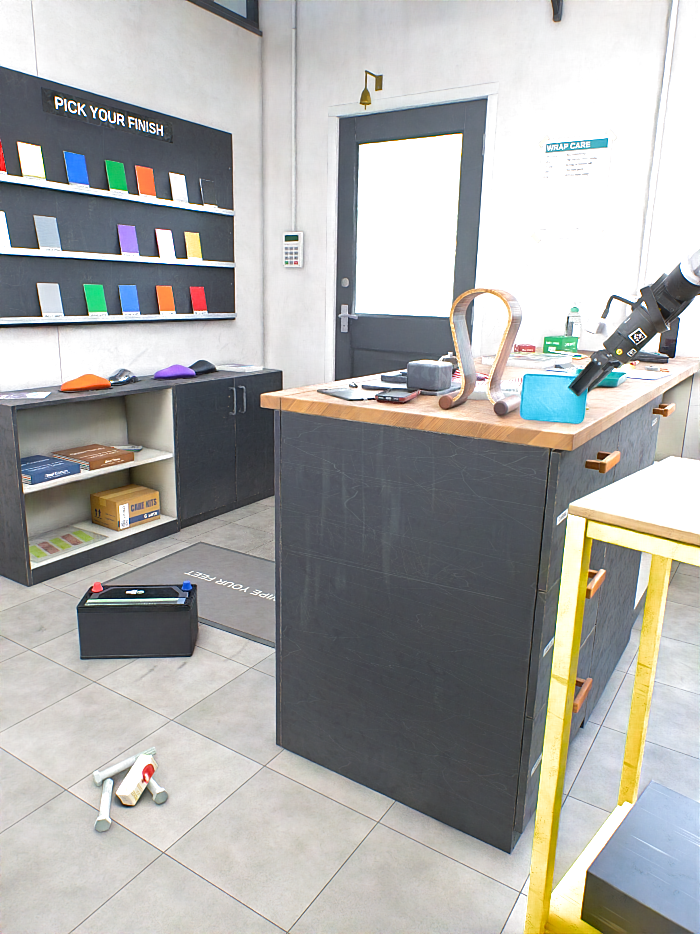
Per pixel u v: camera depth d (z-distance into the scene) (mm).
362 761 1639
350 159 3637
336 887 1370
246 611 2519
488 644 1390
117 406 3317
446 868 1421
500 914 1319
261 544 3197
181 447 3262
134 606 2162
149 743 1788
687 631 2457
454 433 1340
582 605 995
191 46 3376
